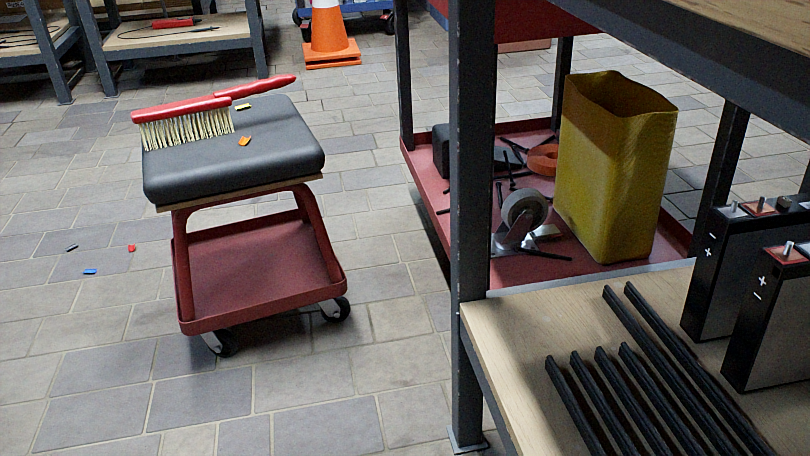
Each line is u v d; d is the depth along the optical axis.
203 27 2.519
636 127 0.994
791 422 0.620
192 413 1.054
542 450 0.606
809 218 0.647
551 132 1.646
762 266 0.590
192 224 1.585
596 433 0.620
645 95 1.106
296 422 1.027
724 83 0.242
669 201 1.576
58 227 1.605
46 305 1.327
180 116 1.036
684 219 1.498
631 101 1.146
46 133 2.156
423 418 1.021
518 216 1.154
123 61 2.718
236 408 1.059
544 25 0.807
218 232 1.343
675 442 0.607
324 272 1.225
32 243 1.543
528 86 2.329
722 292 0.682
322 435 1.002
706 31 0.248
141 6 2.865
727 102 0.954
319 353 1.166
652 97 1.088
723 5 0.190
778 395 0.650
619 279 0.829
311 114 2.190
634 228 1.104
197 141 1.040
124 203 1.698
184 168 0.954
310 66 2.618
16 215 1.671
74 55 2.992
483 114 0.669
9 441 1.022
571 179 1.214
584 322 0.760
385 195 1.668
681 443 0.602
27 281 1.406
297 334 1.212
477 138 0.683
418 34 3.015
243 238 1.346
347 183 1.736
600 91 1.196
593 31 0.824
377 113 2.170
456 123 0.674
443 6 0.940
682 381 0.648
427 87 2.374
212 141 1.037
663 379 0.676
